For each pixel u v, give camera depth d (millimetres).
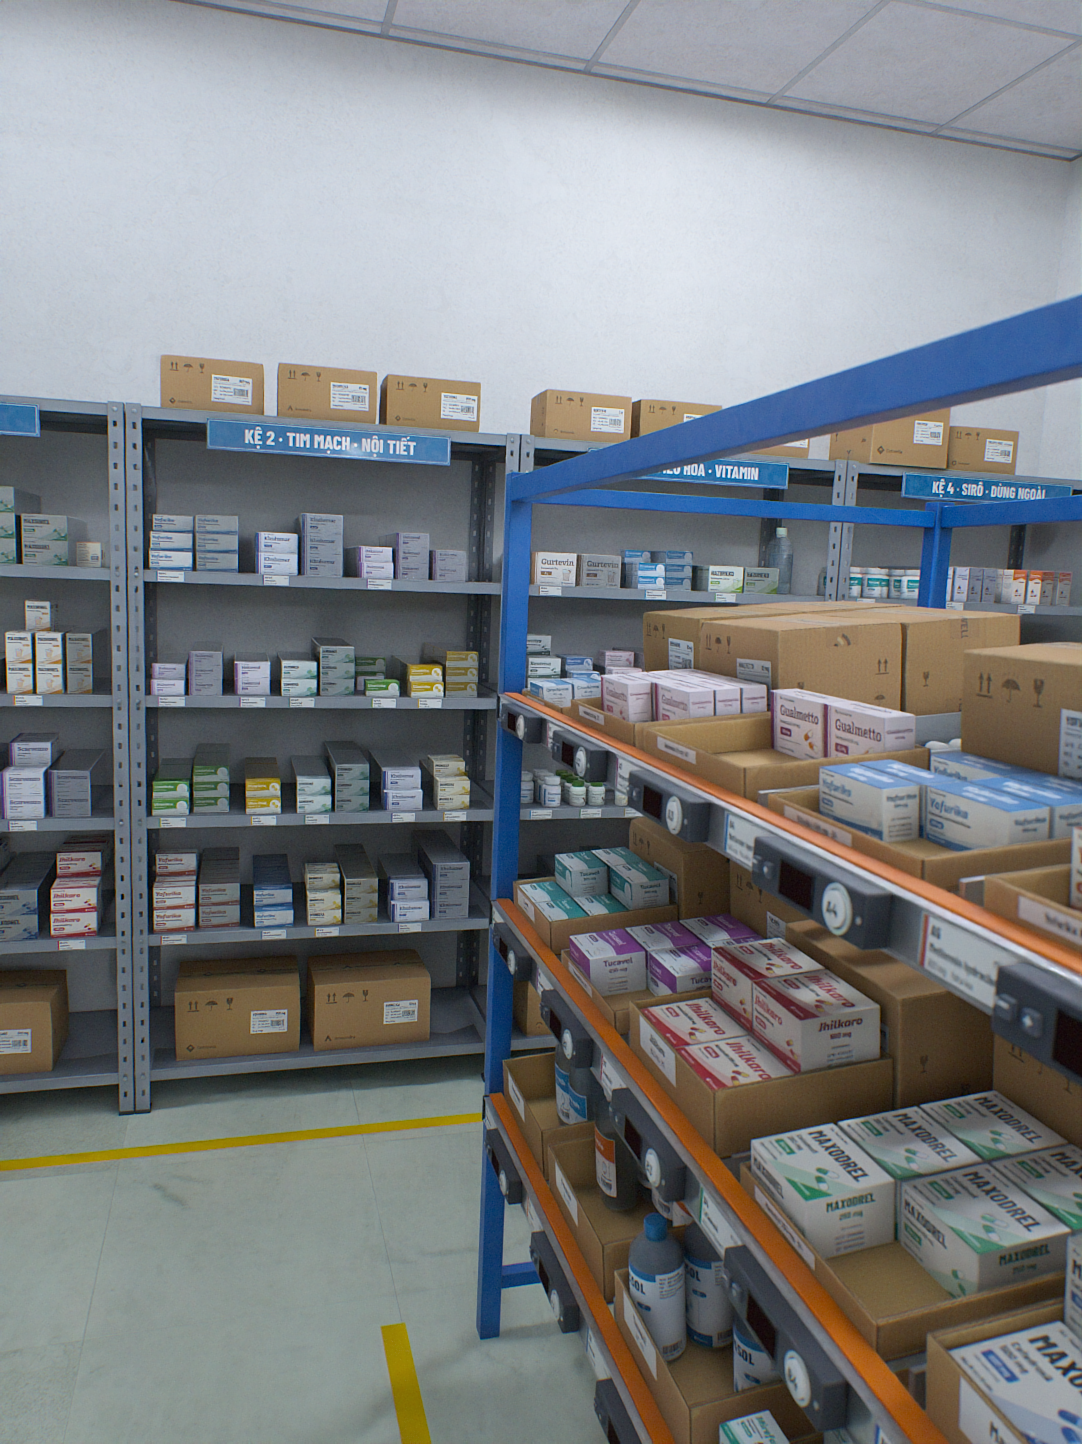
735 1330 1215
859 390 802
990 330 662
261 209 3030
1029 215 3696
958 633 1443
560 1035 1434
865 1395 780
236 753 3237
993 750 1003
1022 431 3818
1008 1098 1103
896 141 3522
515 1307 2165
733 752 1323
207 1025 2921
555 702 1757
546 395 2927
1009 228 3683
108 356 2980
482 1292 2054
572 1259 1516
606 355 3365
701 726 1308
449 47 3084
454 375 3246
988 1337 762
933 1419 755
